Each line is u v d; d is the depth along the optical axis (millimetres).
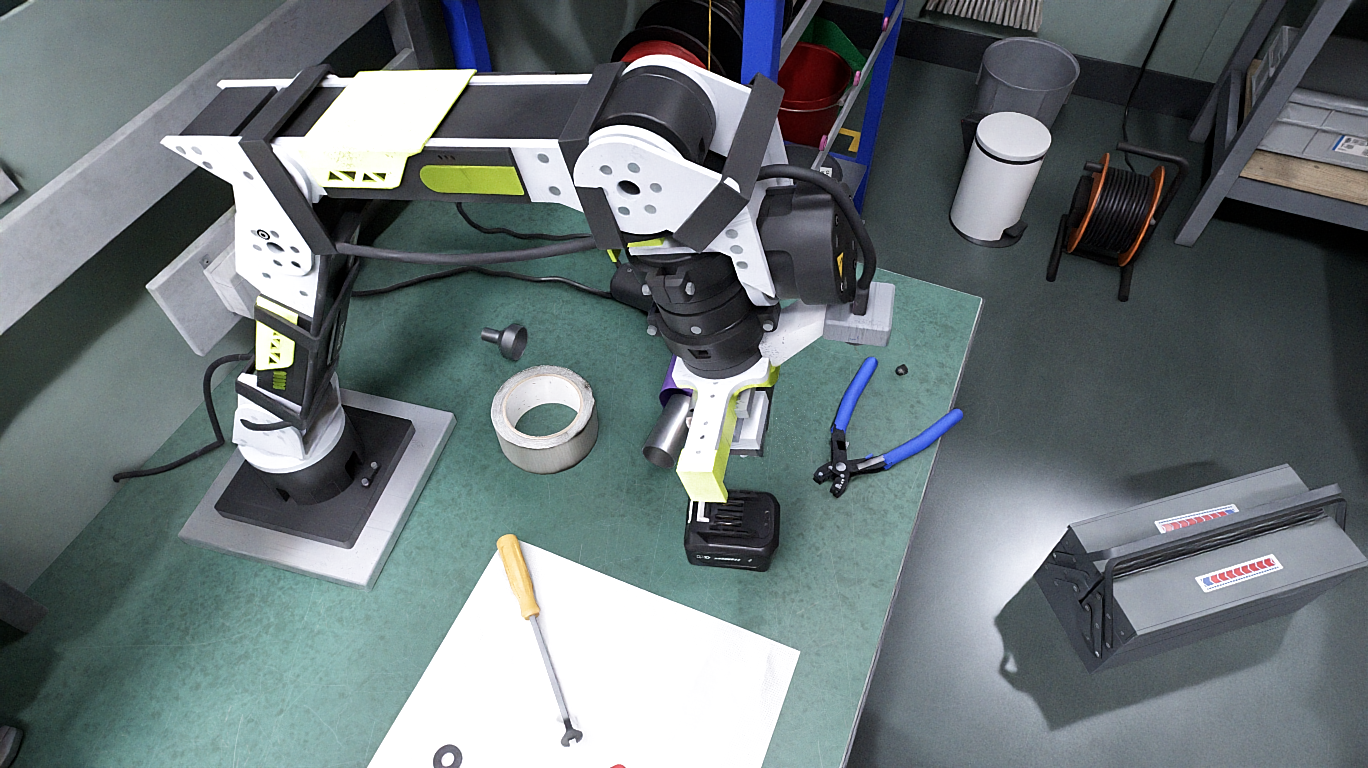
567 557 812
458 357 959
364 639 767
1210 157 2372
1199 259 2139
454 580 799
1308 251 2150
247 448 770
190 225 867
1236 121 2099
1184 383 1911
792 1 1400
